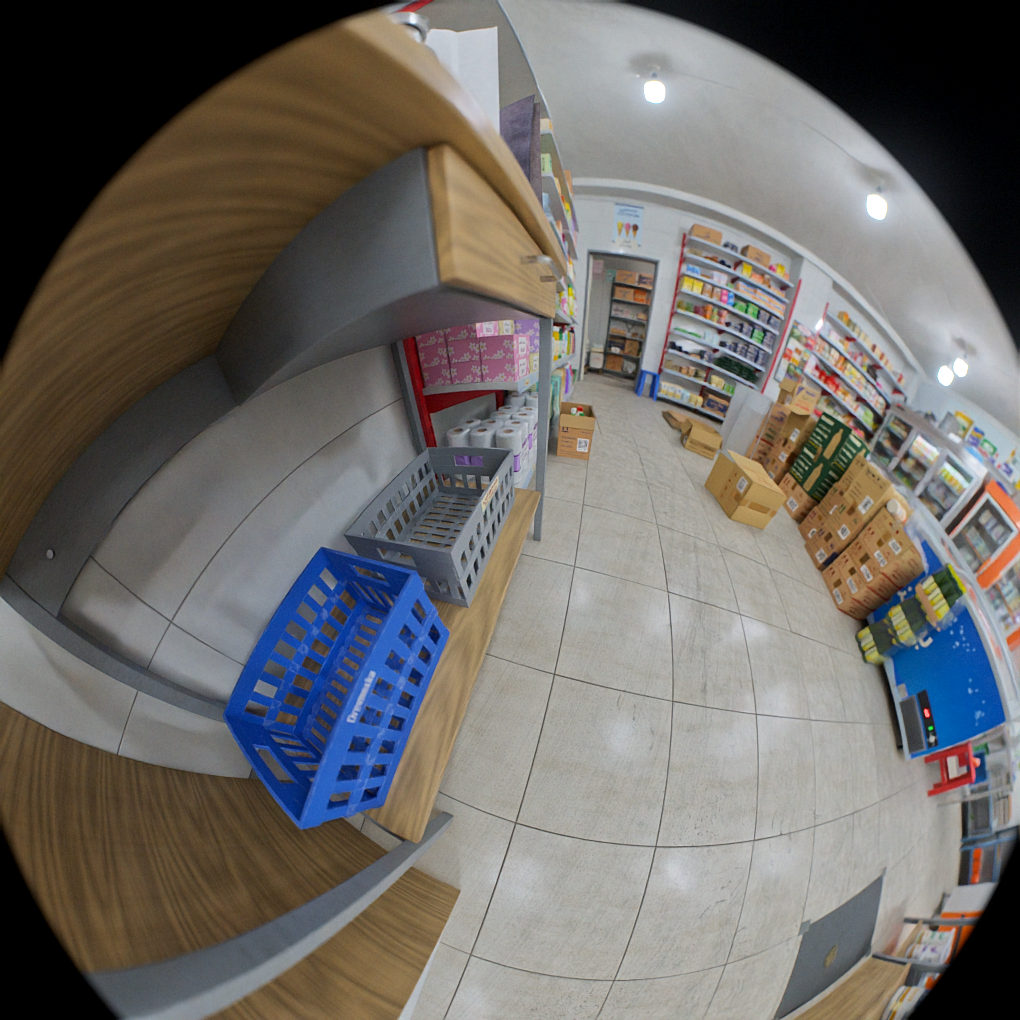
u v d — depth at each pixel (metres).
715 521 1.032
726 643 0.653
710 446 1.470
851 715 0.346
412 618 0.338
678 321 1.806
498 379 0.583
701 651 0.650
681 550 0.905
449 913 0.253
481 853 0.399
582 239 1.323
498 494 0.559
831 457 0.642
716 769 0.443
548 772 0.510
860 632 0.490
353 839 0.355
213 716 0.207
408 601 0.318
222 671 0.258
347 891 0.112
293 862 0.182
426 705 0.406
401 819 0.289
